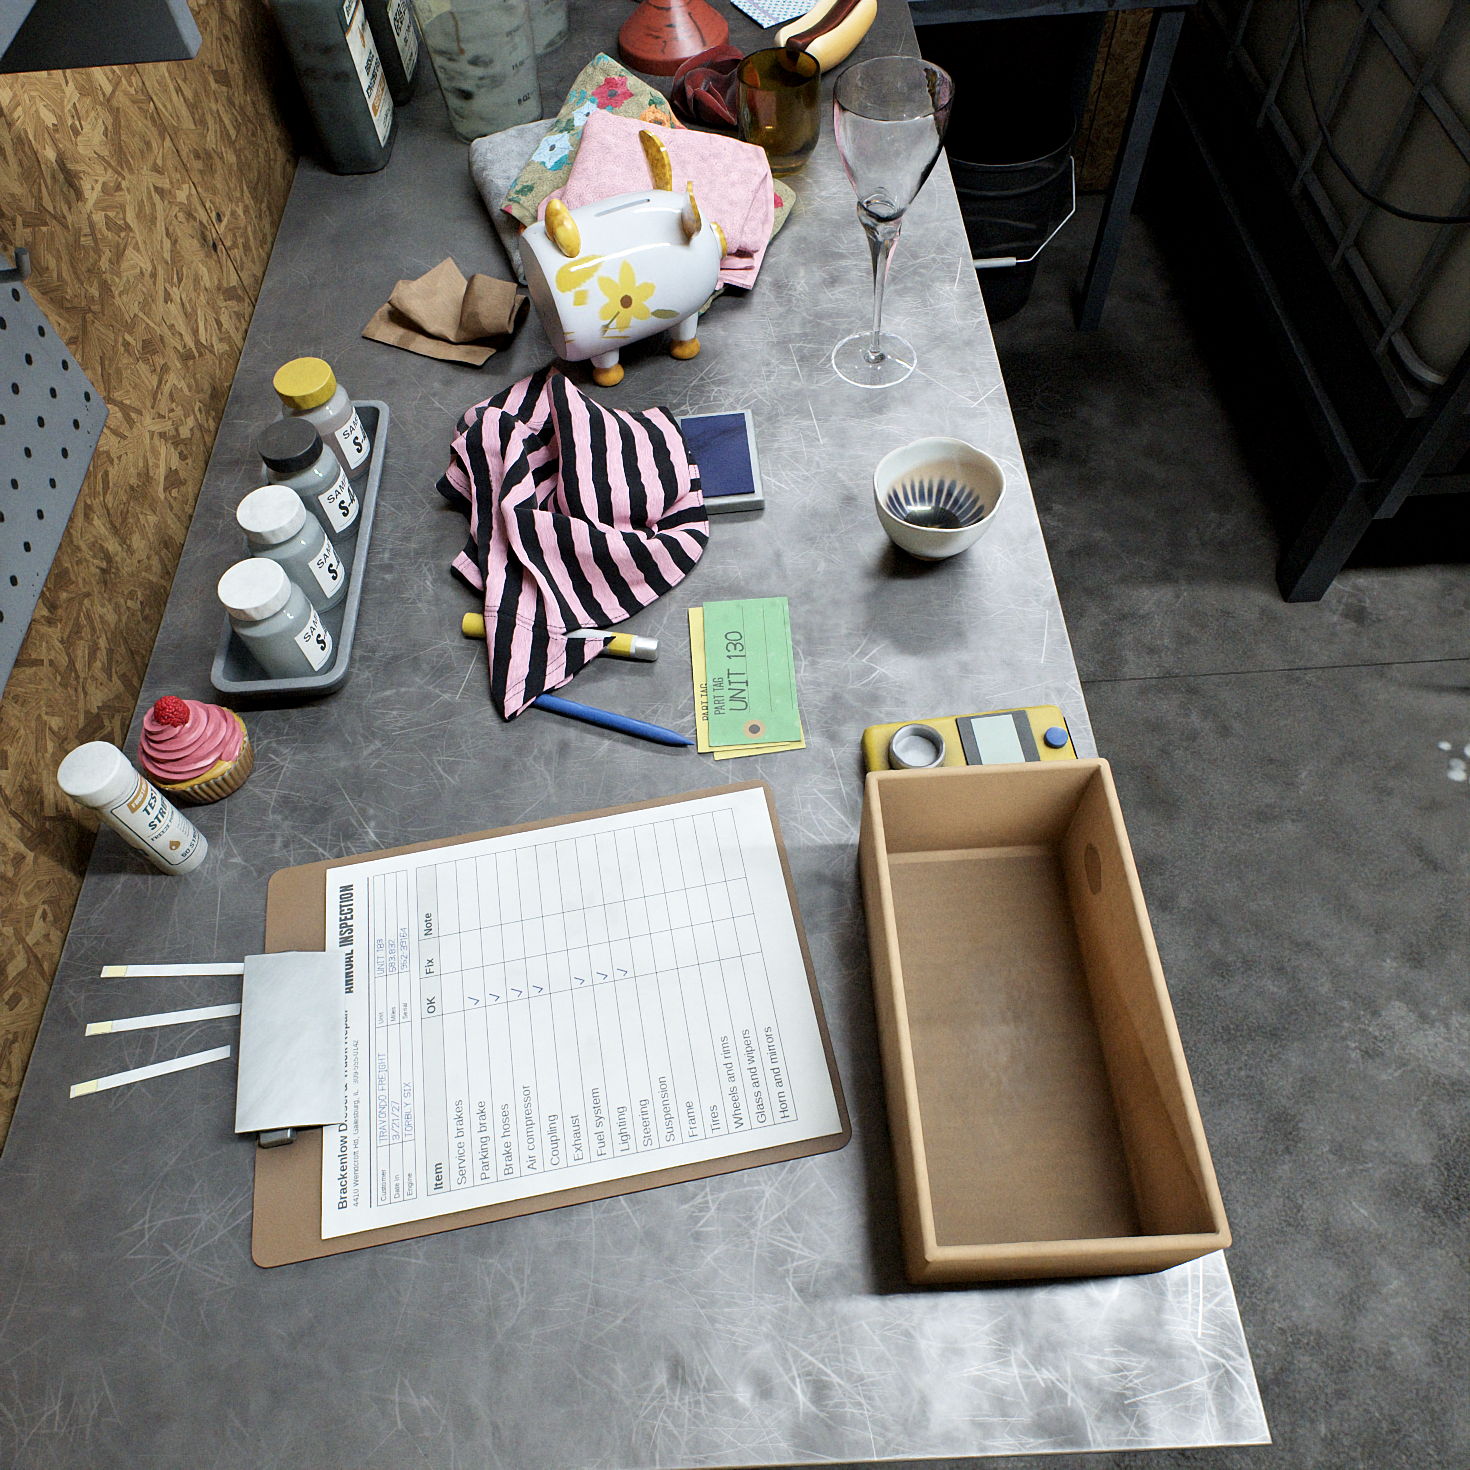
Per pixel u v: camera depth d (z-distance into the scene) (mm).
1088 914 617
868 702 729
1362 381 1602
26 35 537
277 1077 596
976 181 1999
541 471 841
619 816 688
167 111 866
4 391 616
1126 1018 562
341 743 735
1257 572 1898
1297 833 1634
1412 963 1521
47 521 647
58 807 679
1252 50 1893
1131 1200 556
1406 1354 1278
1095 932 606
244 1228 576
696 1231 563
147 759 684
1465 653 1787
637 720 722
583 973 634
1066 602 1885
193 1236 575
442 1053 614
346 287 998
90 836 710
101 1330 554
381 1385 534
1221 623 1844
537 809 700
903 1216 533
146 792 631
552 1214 571
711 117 1090
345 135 1059
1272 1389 1267
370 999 633
